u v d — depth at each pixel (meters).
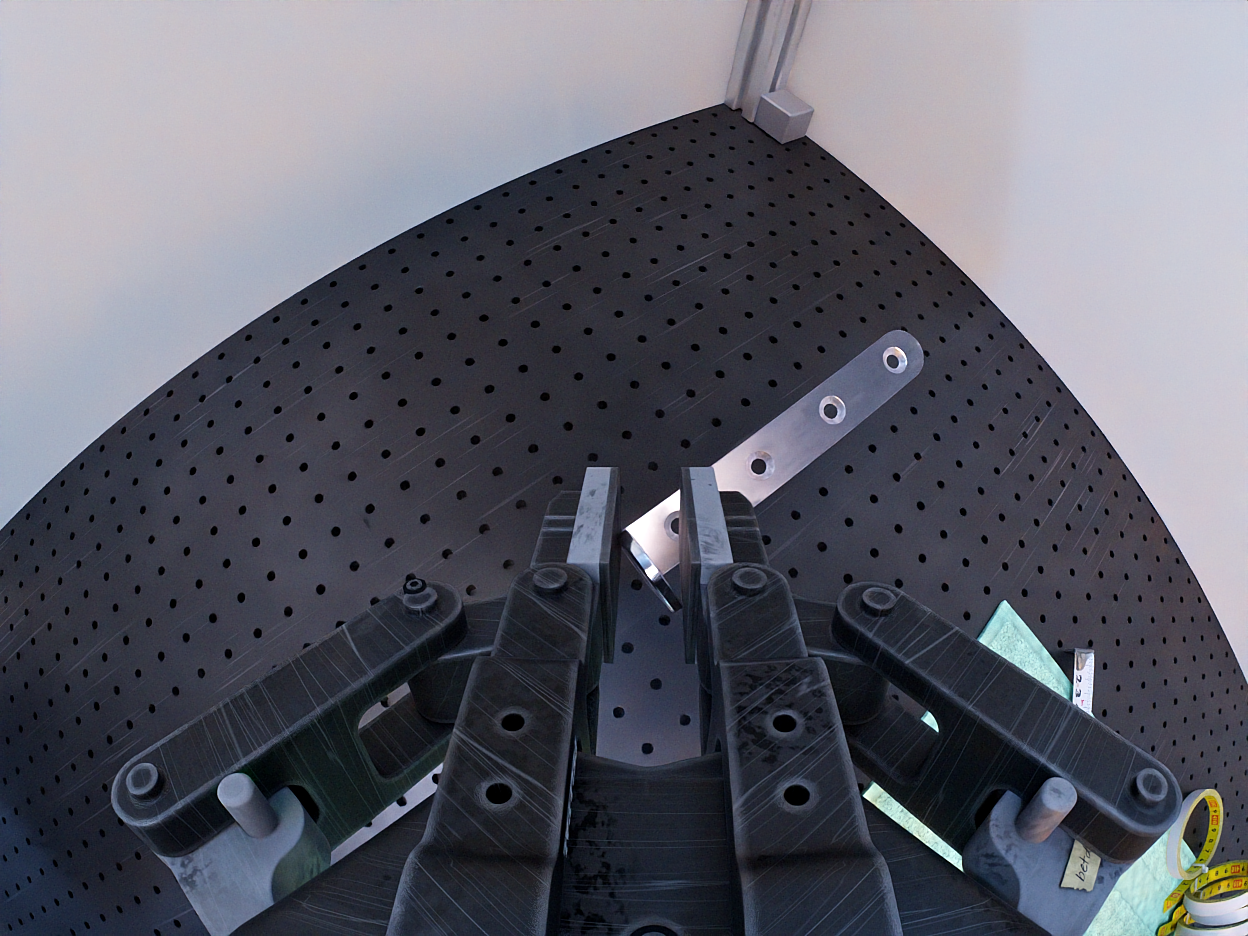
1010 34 0.279
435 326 0.382
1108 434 0.394
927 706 0.064
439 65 0.311
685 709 0.298
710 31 0.420
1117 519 0.367
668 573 0.328
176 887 0.214
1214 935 0.161
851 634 0.075
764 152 0.487
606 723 0.292
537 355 0.378
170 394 0.349
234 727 0.056
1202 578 0.344
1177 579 0.350
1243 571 0.299
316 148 0.303
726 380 0.382
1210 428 0.296
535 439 0.354
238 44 0.210
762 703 0.057
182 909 0.208
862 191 0.484
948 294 0.443
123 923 0.190
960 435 0.382
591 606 0.083
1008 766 0.053
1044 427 0.394
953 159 0.392
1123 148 0.261
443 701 0.081
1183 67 0.184
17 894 0.166
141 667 0.269
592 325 0.391
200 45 0.194
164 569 0.302
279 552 0.311
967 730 0.059
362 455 0.341
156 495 0.315
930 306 0.429
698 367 0.384
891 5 0.339
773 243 0.437
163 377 0.343
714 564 0.091
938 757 0.063
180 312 0.317
